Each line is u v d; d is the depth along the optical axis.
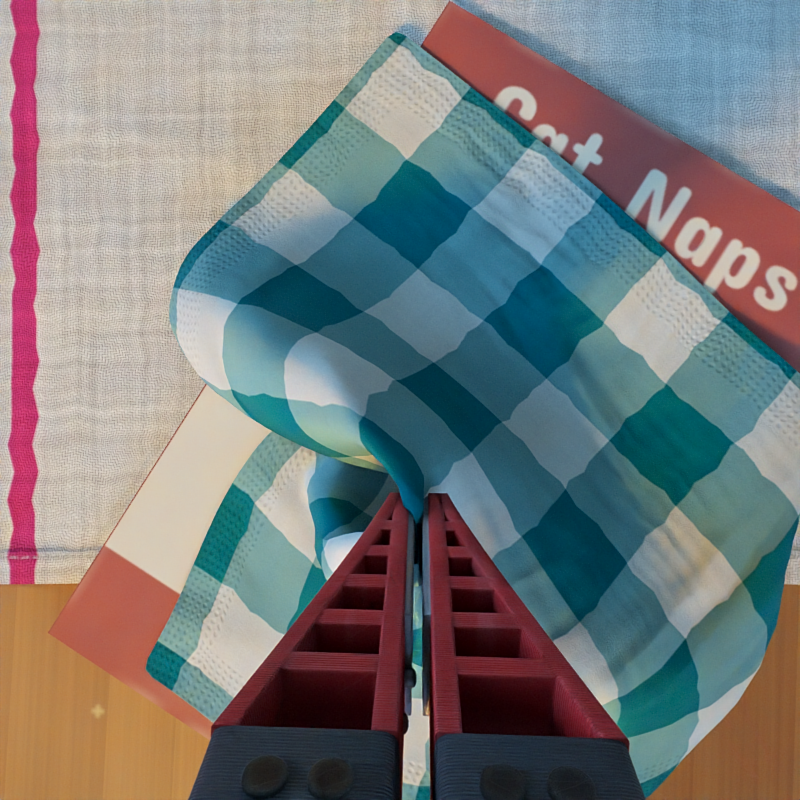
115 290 0.186
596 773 0.061
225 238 0.174
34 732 0.184
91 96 0.188
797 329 0.177
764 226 0.178
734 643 0.161
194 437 0.180
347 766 0.061
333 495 0.164
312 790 0.059
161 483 0.180
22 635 0.185
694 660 0.157
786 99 0.182
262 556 0.178
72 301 0.186
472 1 0.185
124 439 0.185
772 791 0.179
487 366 0.171
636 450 0.172
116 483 0.184
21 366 0.186
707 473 0.169
